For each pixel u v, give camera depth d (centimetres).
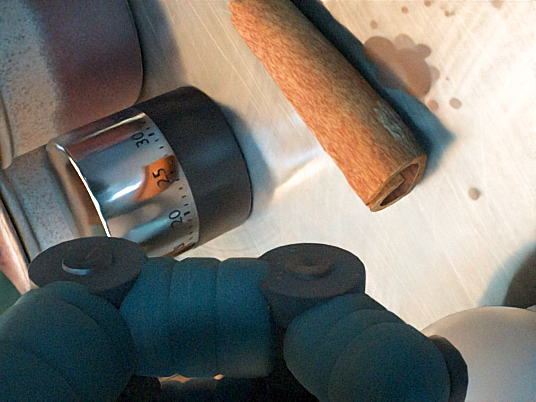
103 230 26.1
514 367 13.2
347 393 6.0
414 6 17.3
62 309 6.4
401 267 22.6
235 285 7.0
